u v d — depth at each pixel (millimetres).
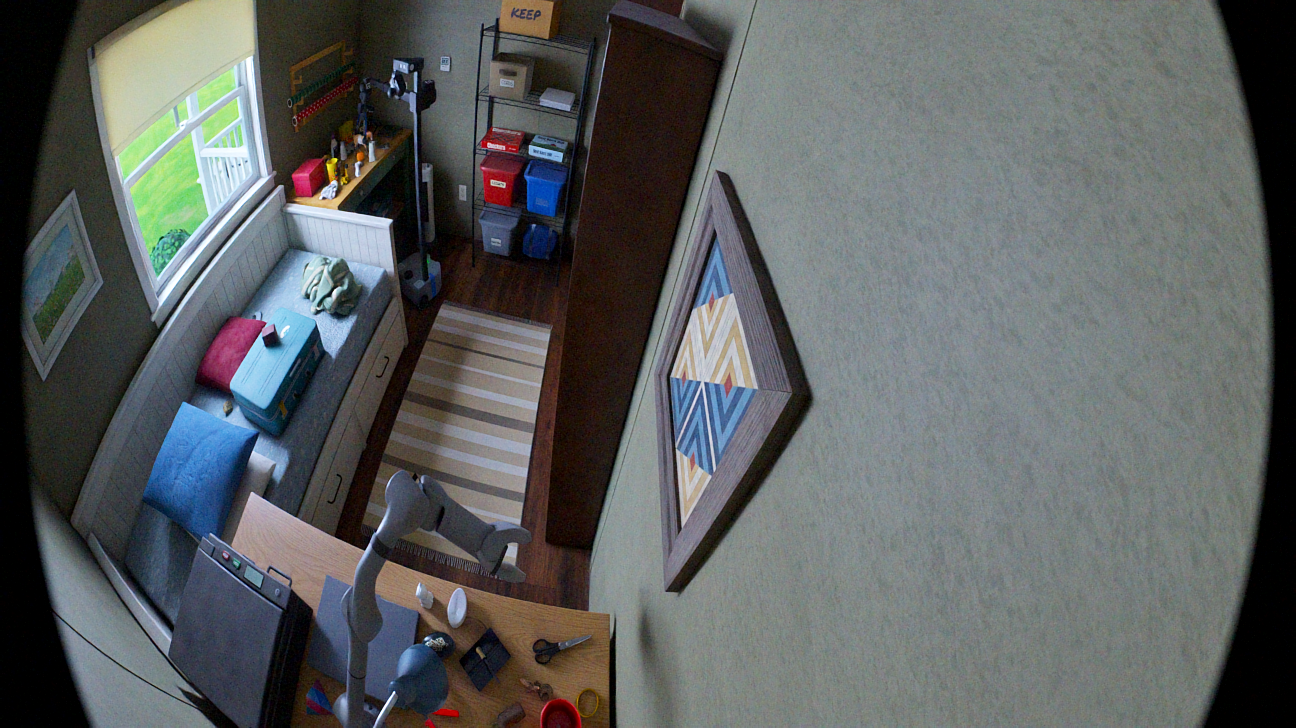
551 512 1655
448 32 2163
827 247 328
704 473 541
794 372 343
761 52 517
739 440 410
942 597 154
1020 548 112
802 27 392
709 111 772
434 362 2249
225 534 689
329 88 1840
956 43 169
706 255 645
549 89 2416
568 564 1798
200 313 962
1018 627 100
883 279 250
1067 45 84
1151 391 51
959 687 123
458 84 2393
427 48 2196
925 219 209
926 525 179
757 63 530
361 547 1437
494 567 680
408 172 2667
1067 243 101
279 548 728
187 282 871
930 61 196
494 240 2841
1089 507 77
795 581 301
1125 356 67
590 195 868
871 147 269
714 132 720
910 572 183
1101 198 78
